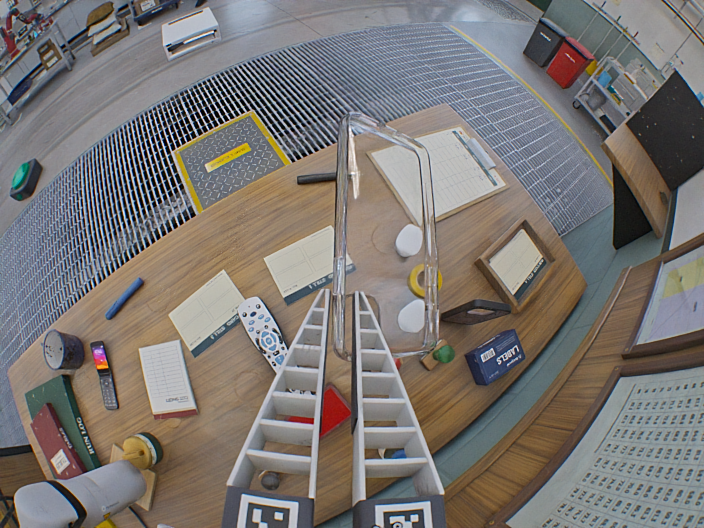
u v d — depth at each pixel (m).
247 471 0.082
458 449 0.466
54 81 1.960
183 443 0.435
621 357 0.289
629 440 0.159
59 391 0.388
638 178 0.477
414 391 0.514
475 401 0.514
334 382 0.508
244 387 0.488
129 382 0.456
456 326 0.560
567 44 2.000
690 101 0.281
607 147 0.491
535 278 0.601
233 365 0.498
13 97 1.479
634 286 0.397
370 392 0.123
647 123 0.485
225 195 1.570
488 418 0.502
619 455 0.155
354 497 0.081
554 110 2.251
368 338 0.140
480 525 0.218
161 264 0.541
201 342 0.502
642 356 0.243
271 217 0.595
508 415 0.457
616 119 2.600
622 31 1.968
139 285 0.513
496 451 0.341
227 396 0.479
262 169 1.643
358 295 0.167
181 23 1.950
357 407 0.102
